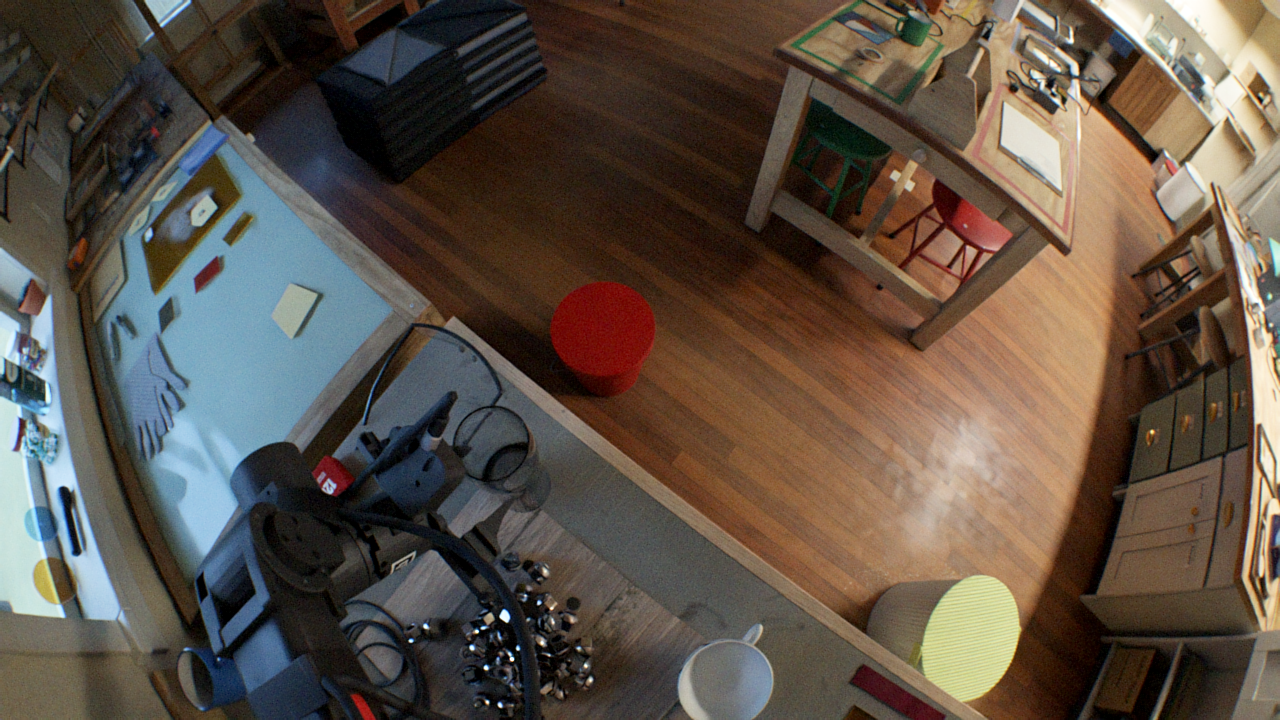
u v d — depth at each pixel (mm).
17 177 478
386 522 246
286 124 2037
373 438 372
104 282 708
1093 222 1854
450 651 474
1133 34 1597
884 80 963
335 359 640
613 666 473
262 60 2292
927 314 1439
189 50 1580
